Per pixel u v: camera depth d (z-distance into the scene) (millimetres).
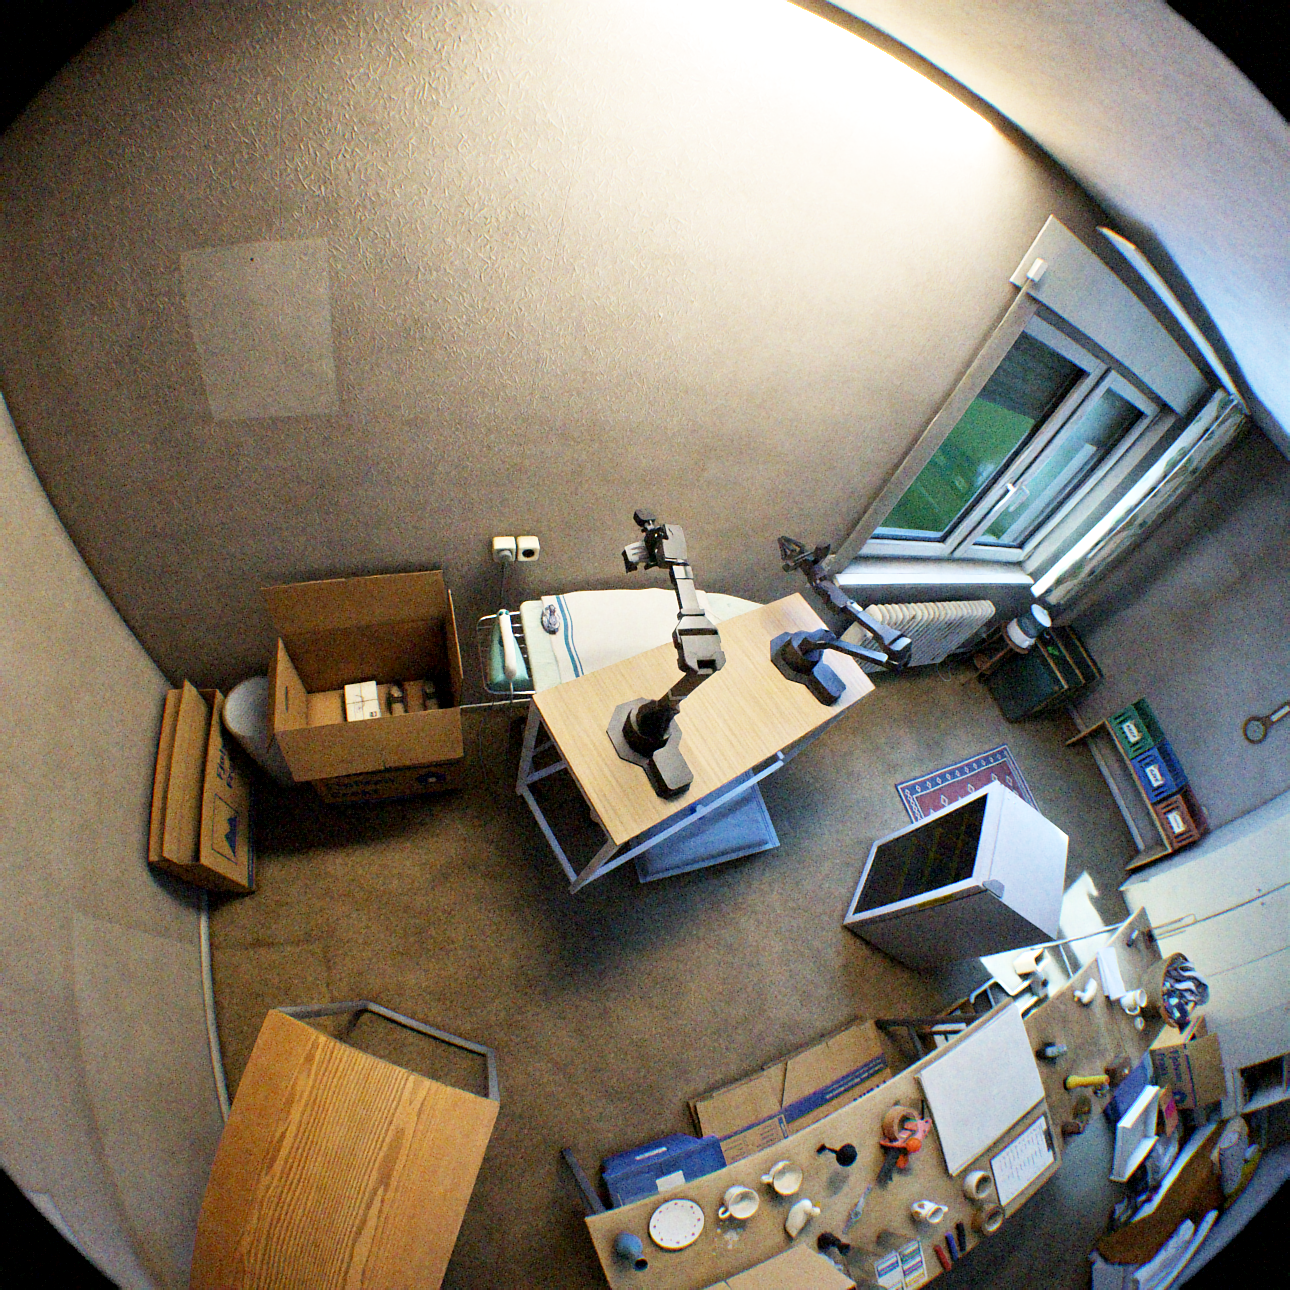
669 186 830
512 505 1432
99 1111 555
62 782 865
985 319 1239
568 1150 1429
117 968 896
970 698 3358
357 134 591
